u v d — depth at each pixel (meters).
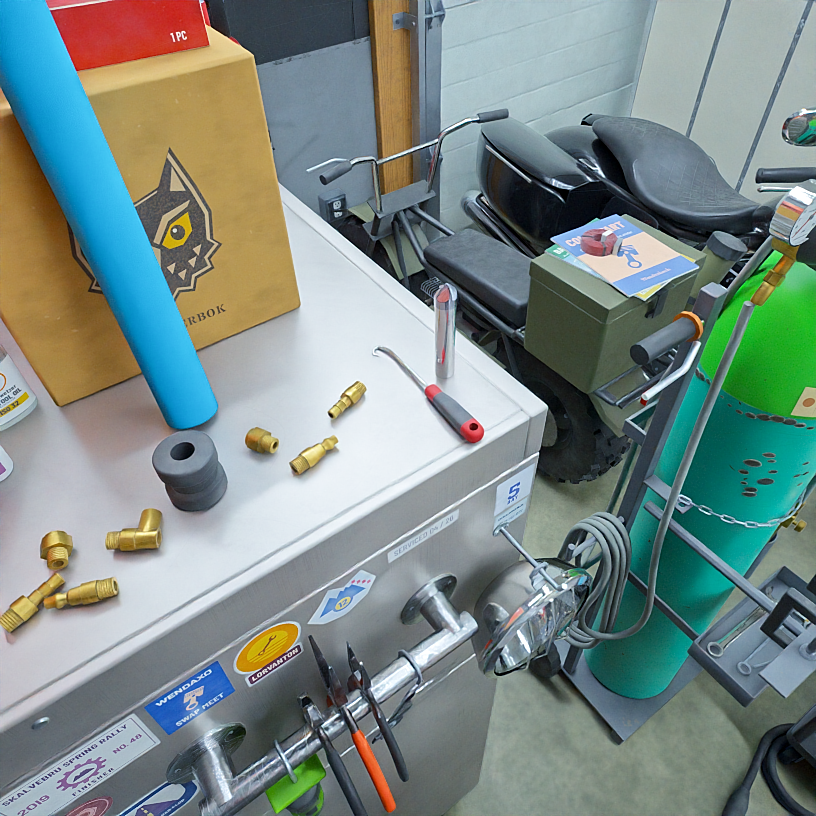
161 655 0.448
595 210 2.314
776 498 1.027
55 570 0.471
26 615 0.438
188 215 0.545
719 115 2.774
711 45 2.680
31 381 0.611
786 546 2.019
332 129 2.502
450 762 1.172
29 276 0.502
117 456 0.544
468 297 1.991
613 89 3.164
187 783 0.589
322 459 0.534
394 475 0.520
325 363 0.616
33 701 0.408
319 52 2.297
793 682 0.901
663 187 2.121
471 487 0.574
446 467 0.526
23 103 0.408
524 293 1.845
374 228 2.278
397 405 0.574
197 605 0.448
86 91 0.454
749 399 0.908
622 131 2.248
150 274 0.483
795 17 2.398
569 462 1.986
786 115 2.559
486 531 0.652
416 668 0.605
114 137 0.479
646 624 1.394
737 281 0.883
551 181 2.222
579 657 1.657
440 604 0.646
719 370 0.871
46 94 0.406
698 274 1.706
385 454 0.536
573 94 3.025
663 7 2.778
